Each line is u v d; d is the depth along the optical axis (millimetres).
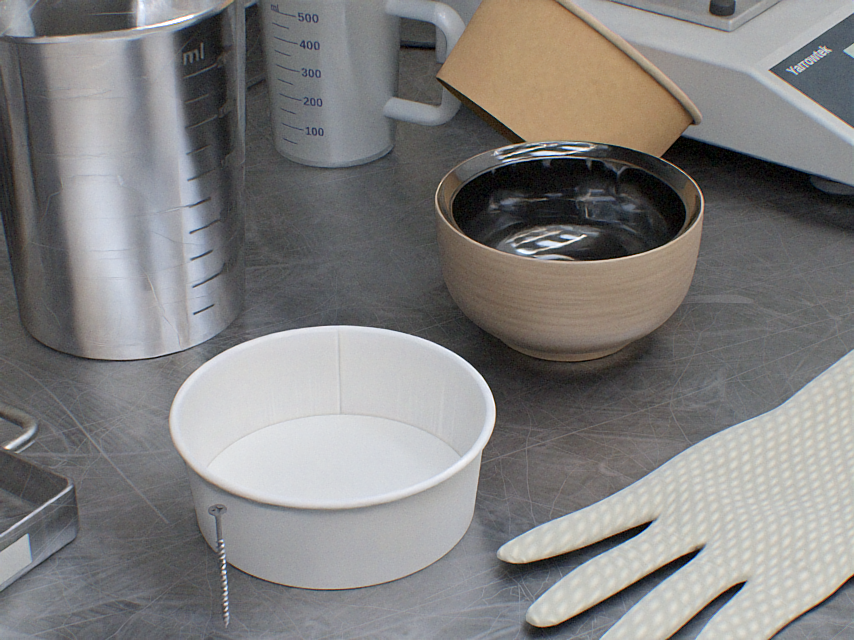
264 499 880
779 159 1231
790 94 1211
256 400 1002
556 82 1127
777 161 1233
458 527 933
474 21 1172
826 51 1255
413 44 1434
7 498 966
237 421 997
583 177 1128
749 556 913
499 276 1026
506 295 1030
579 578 900
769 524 927
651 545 922
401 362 1000
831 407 1016
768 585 900
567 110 1129
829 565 912
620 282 1019
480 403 956
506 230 1132
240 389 993
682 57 1243
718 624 873
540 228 1139
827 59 1249
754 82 1219
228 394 988
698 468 962
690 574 898
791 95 1211
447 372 983
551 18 1129
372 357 1005
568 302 1021
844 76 1241
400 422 1014
